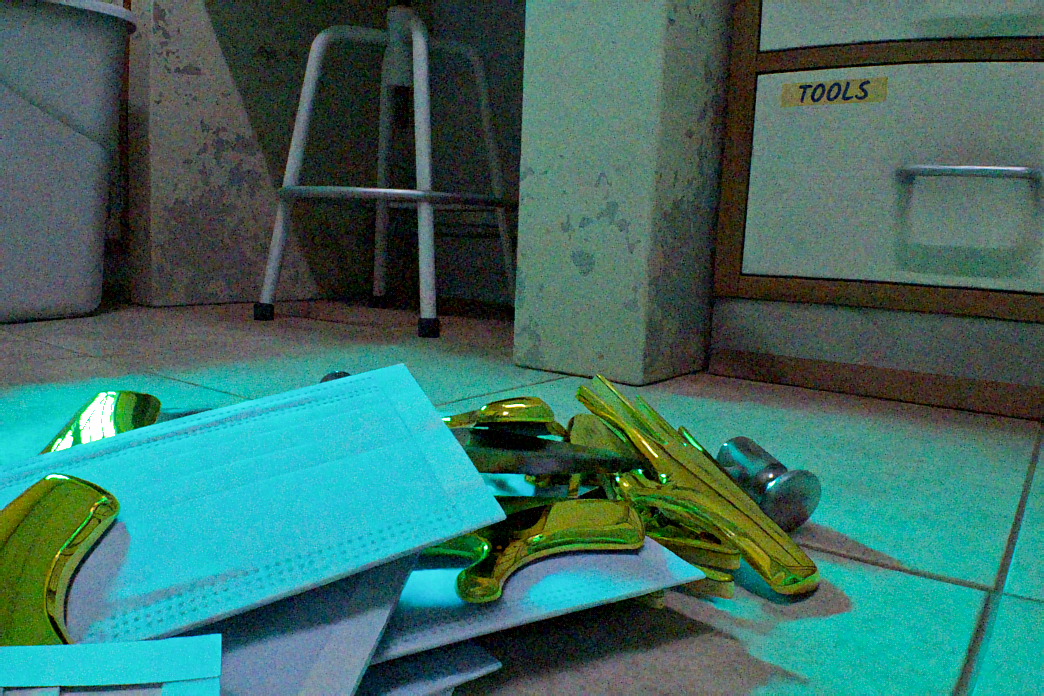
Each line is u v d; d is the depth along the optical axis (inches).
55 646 6.63
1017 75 24.21
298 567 8.15
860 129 27.58
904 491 17.31
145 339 36.05
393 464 9.55
